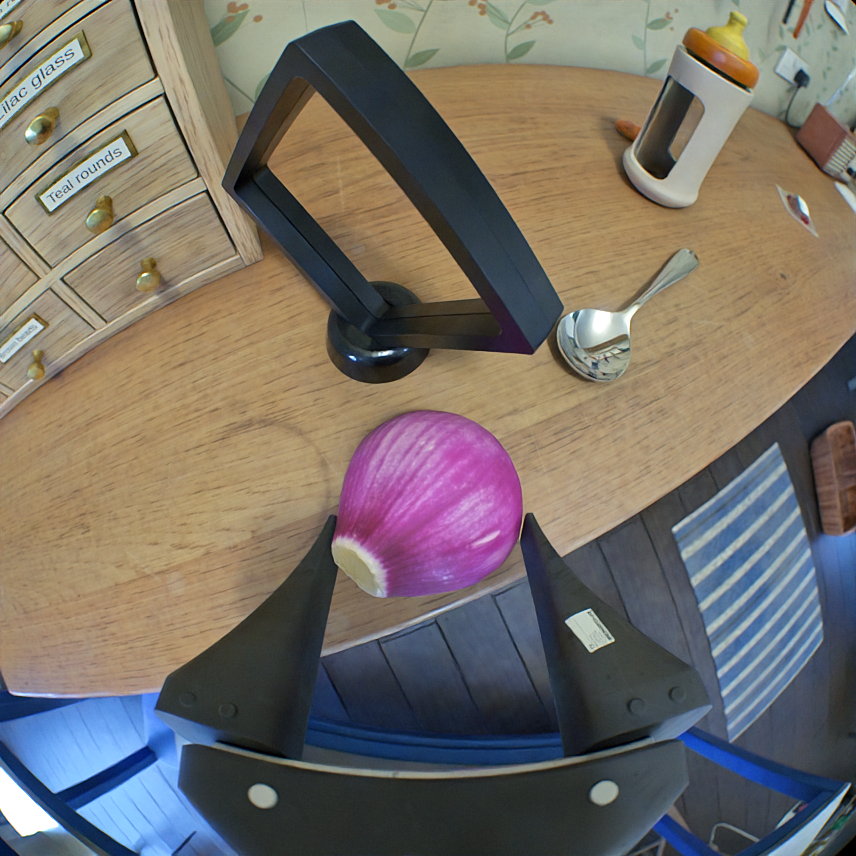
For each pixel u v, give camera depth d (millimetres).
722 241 250
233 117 260
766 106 406
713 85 134
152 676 149
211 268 207
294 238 165
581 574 929
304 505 182
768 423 1070
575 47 311
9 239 98
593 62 337
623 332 206
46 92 53
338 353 191
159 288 198
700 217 256
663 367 210
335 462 189
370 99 73
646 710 67
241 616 165
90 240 139
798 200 277
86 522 171
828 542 938
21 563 157
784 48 219
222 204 170
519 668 855
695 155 194
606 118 294
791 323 231
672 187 228
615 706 70
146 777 649
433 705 822
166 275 193
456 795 50
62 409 191
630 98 319
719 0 176
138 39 64
